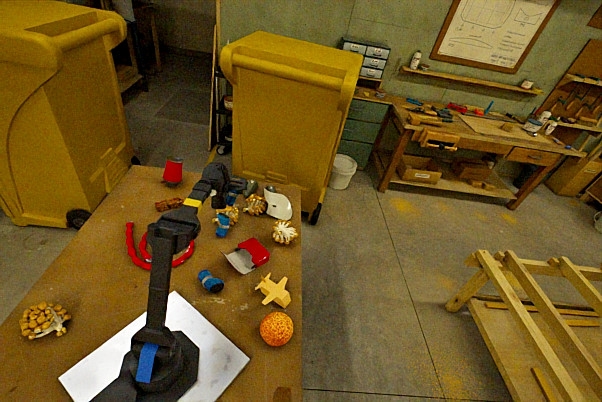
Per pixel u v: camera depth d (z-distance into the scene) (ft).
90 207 6.522
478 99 10.421
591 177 11.485
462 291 6.372
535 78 9.924
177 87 14.387
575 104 10.431
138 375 2.297
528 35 9.035
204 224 4.126
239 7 8.686
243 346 2.938
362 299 6.680
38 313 2.639
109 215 3.972
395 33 9.086
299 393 2.695
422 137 8.527
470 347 6.194
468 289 6.199
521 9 8.594
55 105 5.172
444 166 11.291
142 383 2.318
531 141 8.923
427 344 6.089
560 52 9.385
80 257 3.412
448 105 10.112
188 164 9.609
